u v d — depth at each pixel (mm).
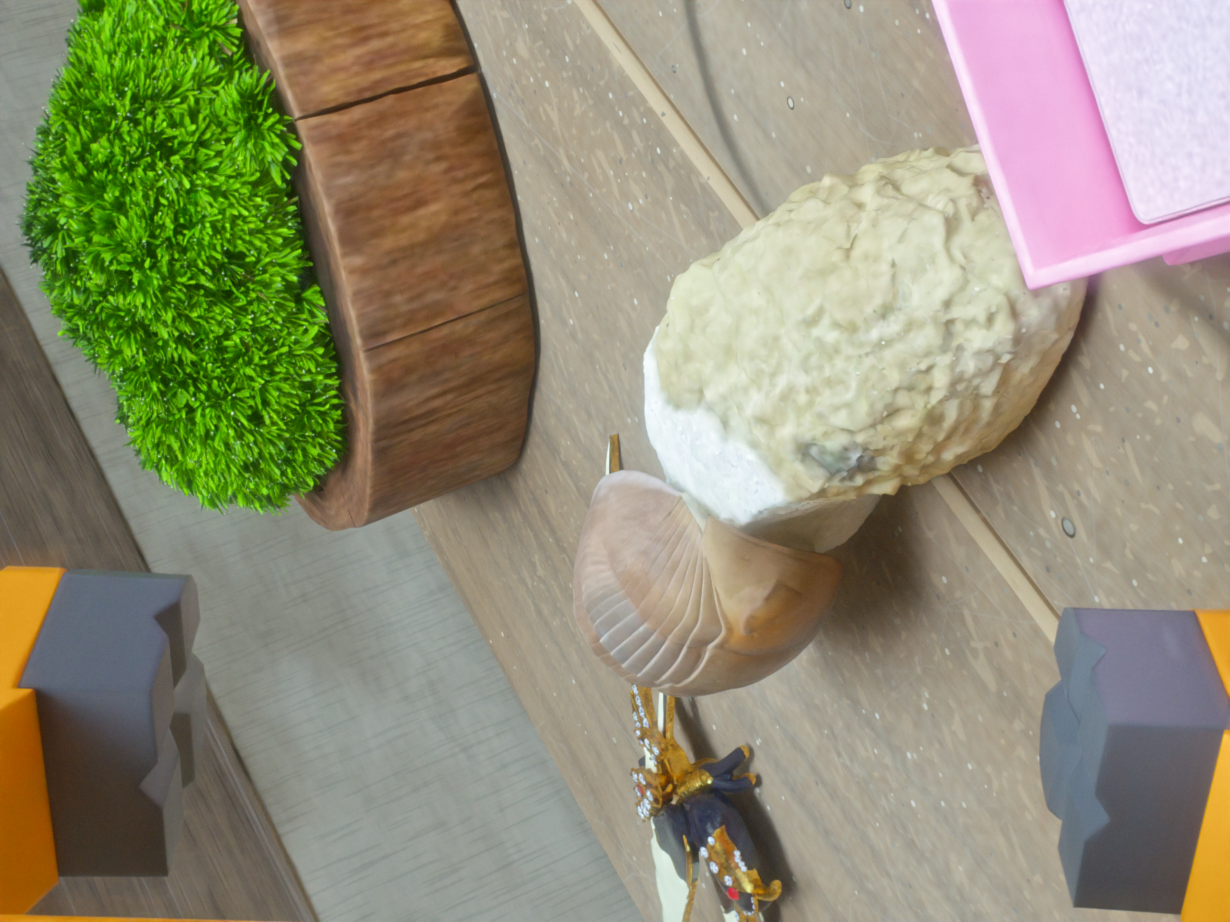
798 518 279
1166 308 224
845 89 267
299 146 360
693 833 366
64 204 397
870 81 261
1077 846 160
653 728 376
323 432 388
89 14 398
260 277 375
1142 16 199
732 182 308
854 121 267
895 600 300
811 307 239
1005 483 264
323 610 498
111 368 402
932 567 287
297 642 492
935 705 300
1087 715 158
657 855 384
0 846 152
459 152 370
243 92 362
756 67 285
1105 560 250
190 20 371
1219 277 215
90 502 509
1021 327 230
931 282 229
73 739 153
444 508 484
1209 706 154
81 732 153
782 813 364
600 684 427
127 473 516
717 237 312
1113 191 210
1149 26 199
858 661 317
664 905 390
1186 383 225
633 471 279
